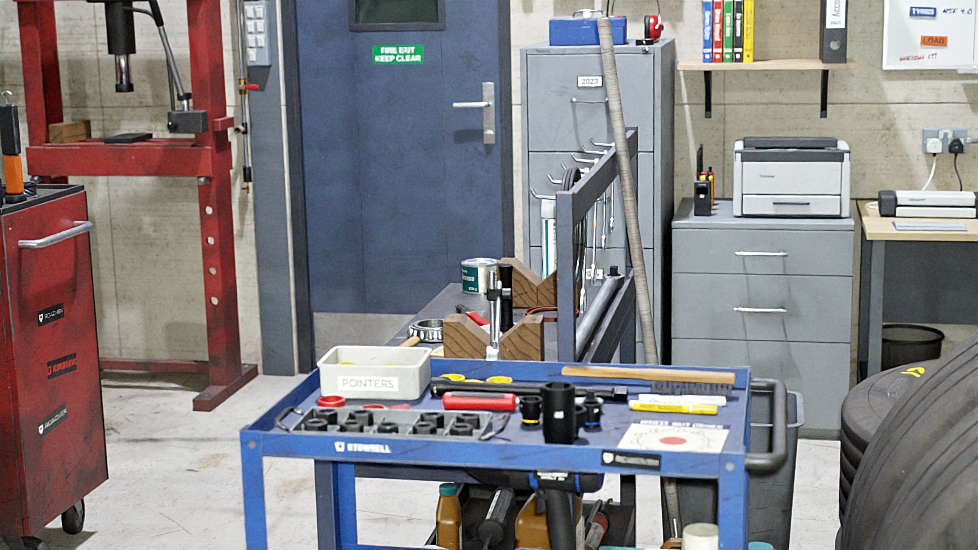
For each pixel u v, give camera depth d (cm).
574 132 462.3
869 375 454.5
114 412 522.9
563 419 204.2
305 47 545.1
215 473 454.7
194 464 463.7
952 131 492.1
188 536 402.8
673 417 223.4
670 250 507.4
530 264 474.3
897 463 226.0
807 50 501.8
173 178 560.6
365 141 547.8
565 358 250.5
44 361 368.7
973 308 500.9
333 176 553.2
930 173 501.8
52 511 374.3
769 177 468.2
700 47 509.1
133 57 553.7
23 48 525.6
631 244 312.5
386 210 551.6
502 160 534.9
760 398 358.4
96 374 397.2
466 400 228.4
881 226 450.9
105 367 551.3
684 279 471.7
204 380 563.0
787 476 334.1
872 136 503.3
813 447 466.9
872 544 221.0
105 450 403.2
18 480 361.4
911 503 208.7
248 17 535.4
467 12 529.7
